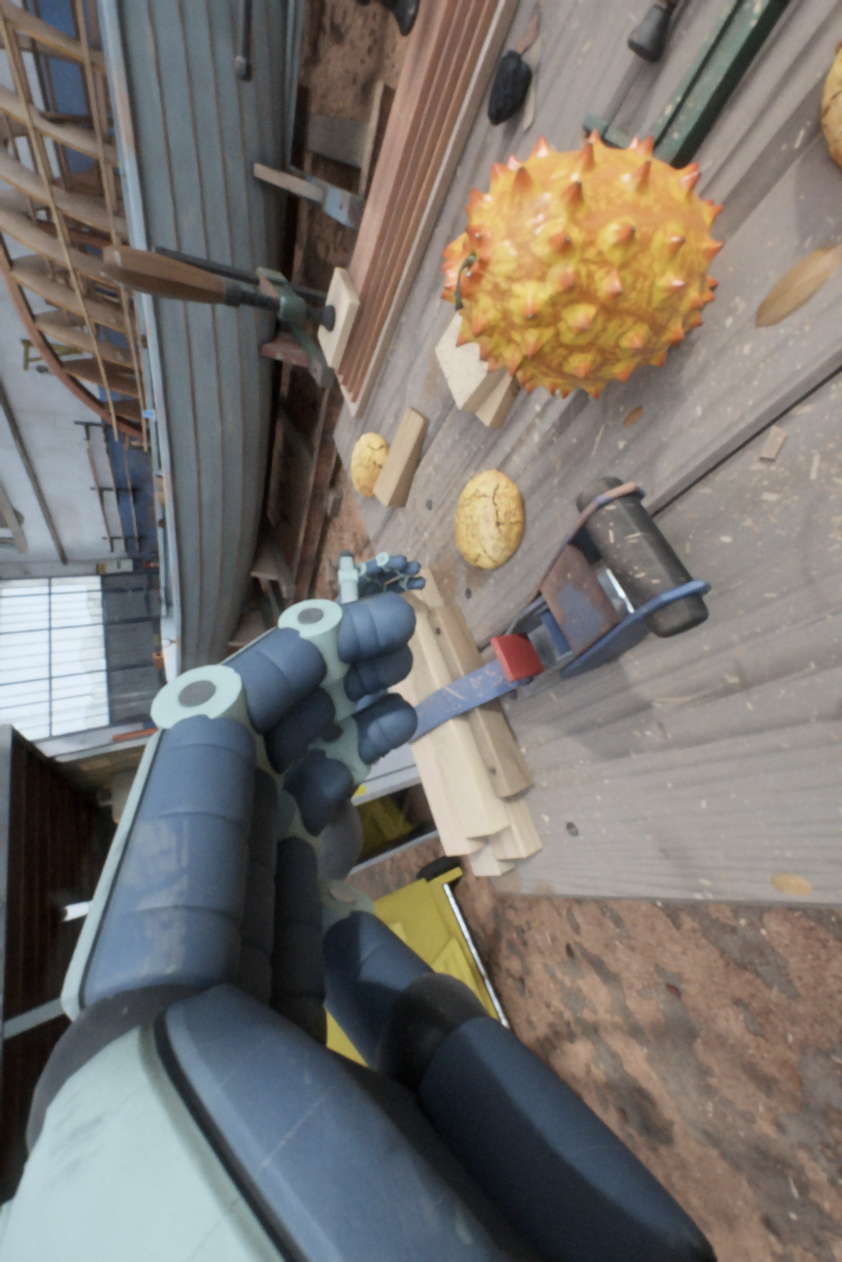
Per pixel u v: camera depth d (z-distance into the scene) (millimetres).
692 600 162
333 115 2182
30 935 3733
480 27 283
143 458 8718
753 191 185
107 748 4948
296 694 72
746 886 213
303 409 2977
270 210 1866
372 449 474
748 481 197
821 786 185
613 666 265
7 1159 2896
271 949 58
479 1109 50
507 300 158
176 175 1489
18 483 8310
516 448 315
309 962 66
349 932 78
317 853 89
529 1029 1588
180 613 2555
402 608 82
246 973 51
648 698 247
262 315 2000
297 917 70
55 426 7597
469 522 332
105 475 8775
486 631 364
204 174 1554
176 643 2750
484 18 280
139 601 10610
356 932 78
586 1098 1380
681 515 223
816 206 169
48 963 3994
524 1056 56
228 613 3005
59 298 3713
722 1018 996
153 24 1307
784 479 186
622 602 249
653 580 167
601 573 262
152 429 3150
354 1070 53
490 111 280
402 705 101
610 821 277
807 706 186
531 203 144
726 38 181
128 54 1289
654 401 229
